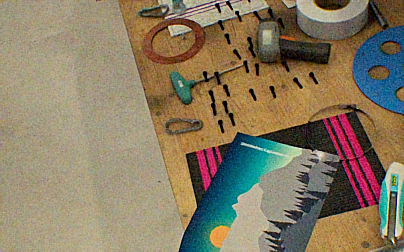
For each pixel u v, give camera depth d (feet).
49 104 8.291
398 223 3.111
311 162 3.524
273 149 3.644
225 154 3.679
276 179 3.500
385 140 3.564
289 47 4.051
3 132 8.088
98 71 8.562
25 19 9.645
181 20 4.553
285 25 4.359
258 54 4.211
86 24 9.303
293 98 3.895
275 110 3.854
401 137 3.559
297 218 3.312
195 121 3.874
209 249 3.280
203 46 4.358
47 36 9.270
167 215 6.810
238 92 4.009
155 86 4.174
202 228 3.370
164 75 4.230
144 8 4.711
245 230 3.317
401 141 3.541
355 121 3.681
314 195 3.389
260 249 3.237
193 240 3.336
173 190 3.585
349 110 3.755
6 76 8.820
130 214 6.901
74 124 7.967
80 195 7.194
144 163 7.348
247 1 4.582
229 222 3.367
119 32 9.046
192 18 4.558
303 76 4.005
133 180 7.209
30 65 8.892
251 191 3.475
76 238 6.812
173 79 4.105
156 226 6.740
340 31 4.111
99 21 9.298
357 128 3.644
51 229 6.947
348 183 3.405
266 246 3.242
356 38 4.154
